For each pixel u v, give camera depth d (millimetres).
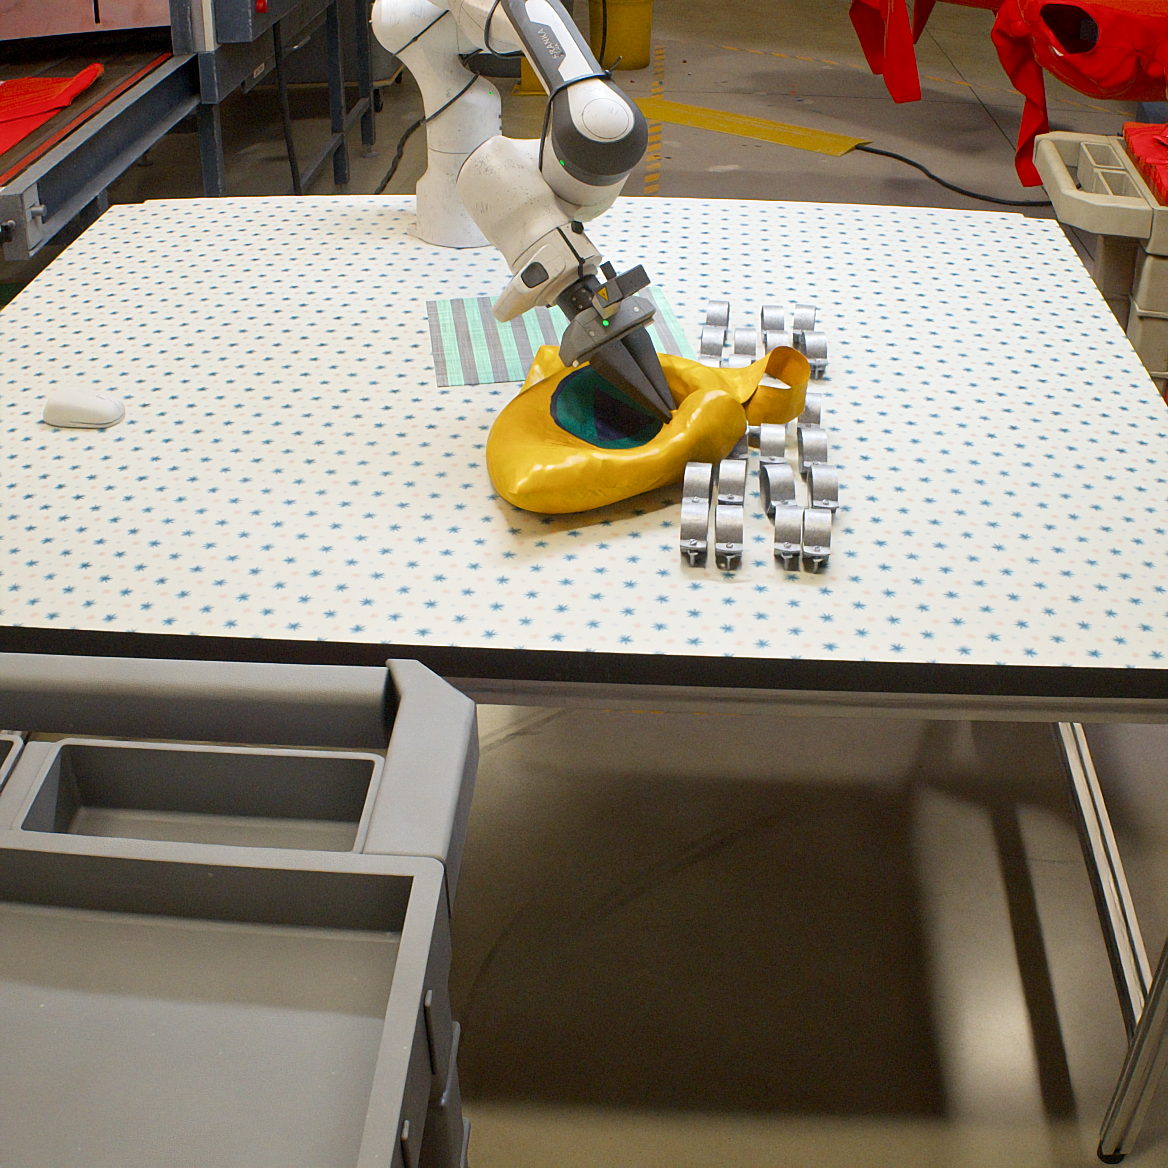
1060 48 3343
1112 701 1326
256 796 1055
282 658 1346
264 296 2041
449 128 2114
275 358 1859
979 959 1994
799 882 2133
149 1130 813
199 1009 897
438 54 2060
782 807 2274
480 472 1599
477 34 1624
